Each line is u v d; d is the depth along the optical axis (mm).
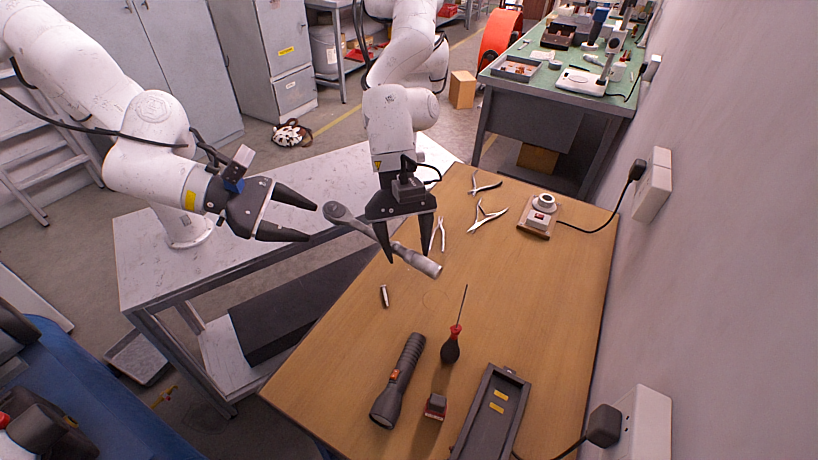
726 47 647
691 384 343
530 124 1864
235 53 2686
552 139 1853
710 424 293
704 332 358
